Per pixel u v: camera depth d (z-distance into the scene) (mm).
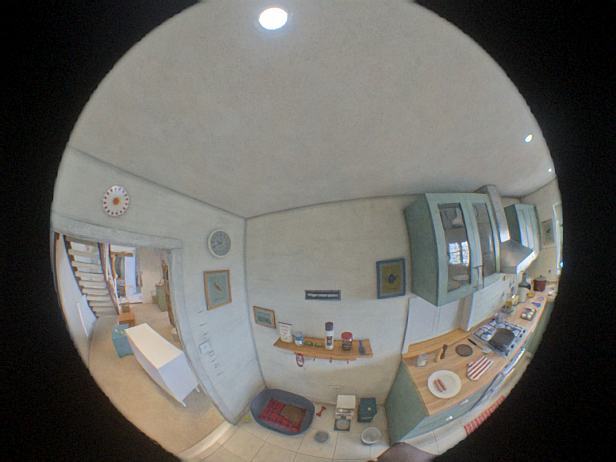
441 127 184
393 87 136
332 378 691
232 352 702
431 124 197
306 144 404
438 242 431
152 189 348
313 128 329
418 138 283
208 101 153
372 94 179
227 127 266
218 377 445
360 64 100
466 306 445
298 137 367
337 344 718
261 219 1177
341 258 894
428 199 476
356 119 279
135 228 263
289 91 191
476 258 303
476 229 321
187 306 508
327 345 681
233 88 146
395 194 802
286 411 454
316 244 969
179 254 529
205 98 140
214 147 330
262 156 445
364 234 868
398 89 135
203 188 576
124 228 196
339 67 119
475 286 274
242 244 1172
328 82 165
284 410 463
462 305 490
